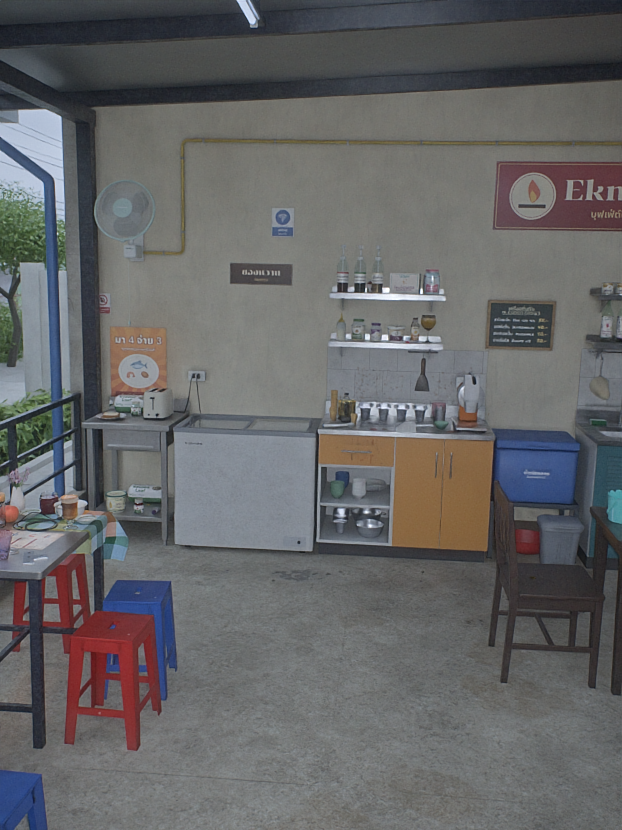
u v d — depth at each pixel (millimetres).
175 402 6119
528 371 5872
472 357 5887
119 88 5668
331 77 5509
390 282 5679
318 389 6030
